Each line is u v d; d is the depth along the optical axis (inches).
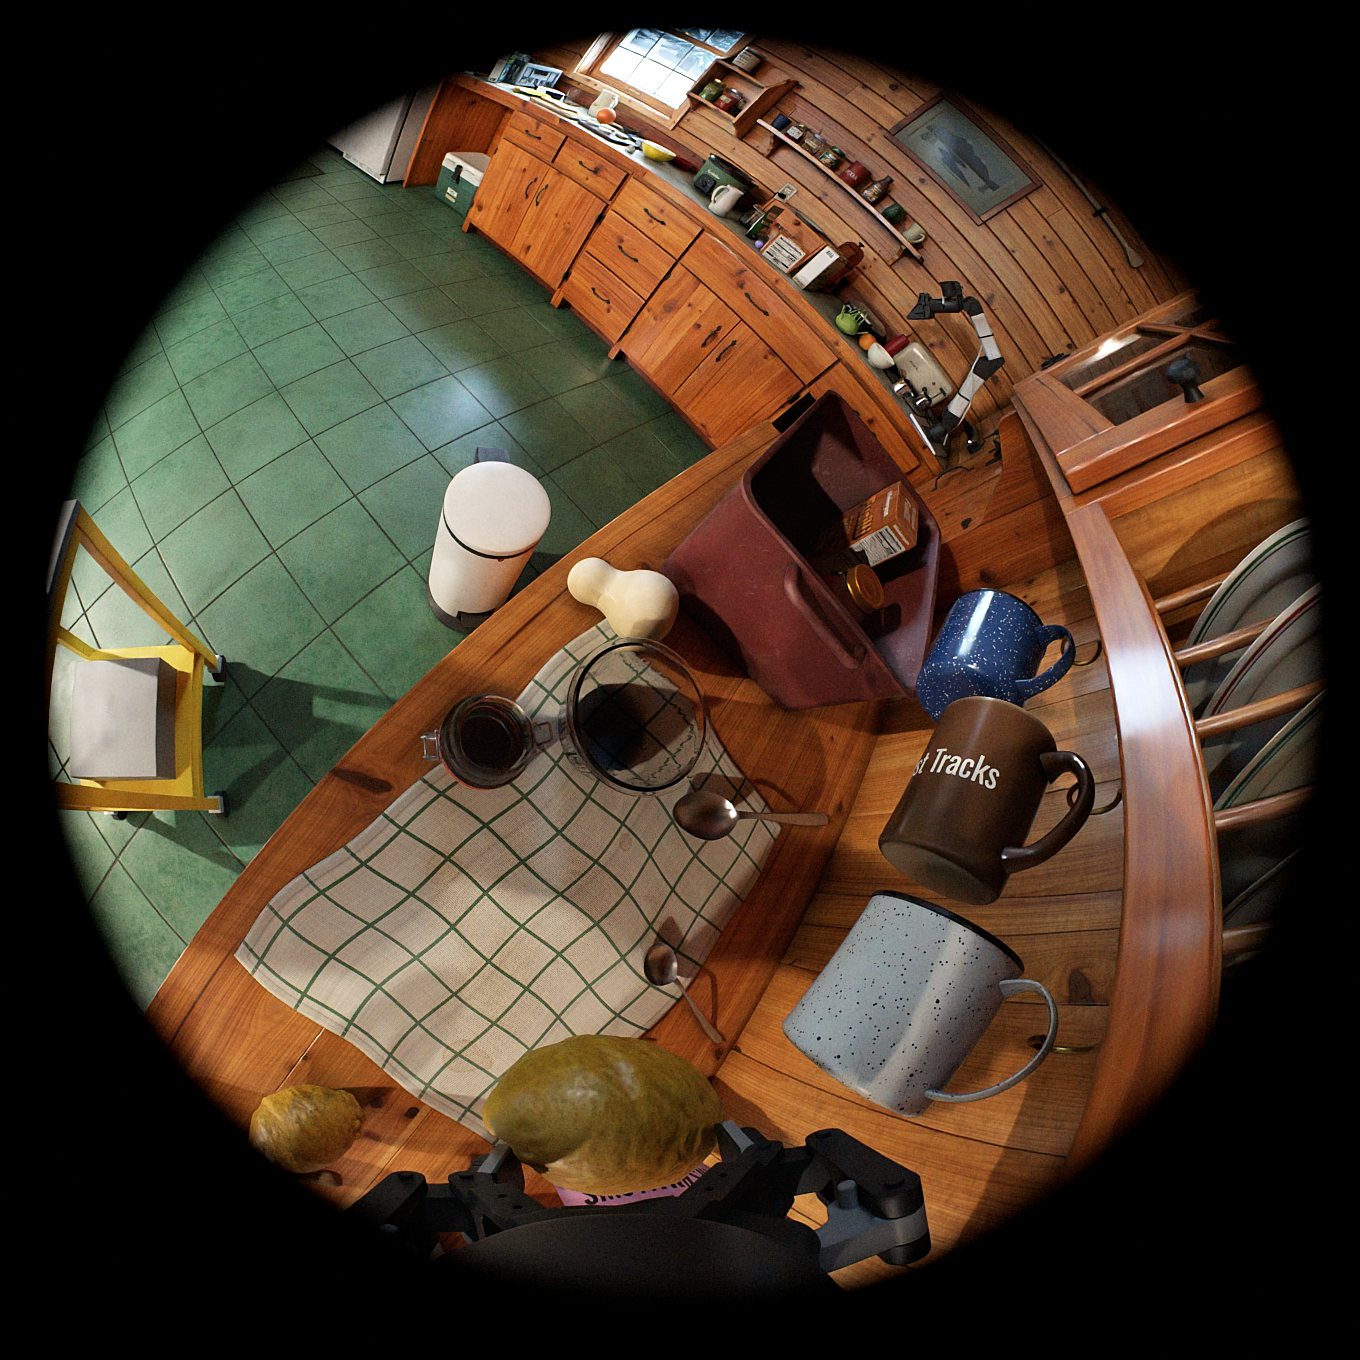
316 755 36.59
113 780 17.19
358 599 42.86
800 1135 10.92
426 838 13.09
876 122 35.61
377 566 44.89
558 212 55.06
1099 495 8.43
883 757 26.46
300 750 35.66
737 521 16.18
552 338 69.40
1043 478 22.28
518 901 14.19
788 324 56.78
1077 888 11.50
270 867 9.70
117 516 23.81
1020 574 27.46
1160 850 3.14
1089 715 16.18
